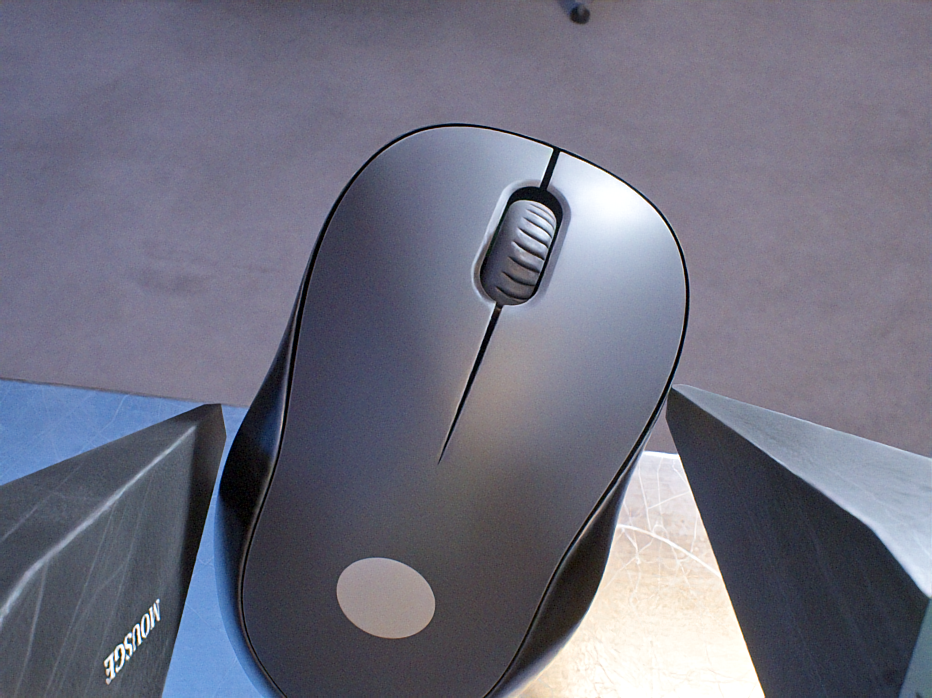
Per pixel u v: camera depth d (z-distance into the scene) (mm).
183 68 1518
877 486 72
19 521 69
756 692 240
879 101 1587
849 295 1347
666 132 1510
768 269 1364
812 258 1382
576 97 1542
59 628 63
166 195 1366
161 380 1194
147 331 1234
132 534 79
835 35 1678
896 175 1490
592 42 1622
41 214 1331
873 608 63
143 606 81
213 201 1366
